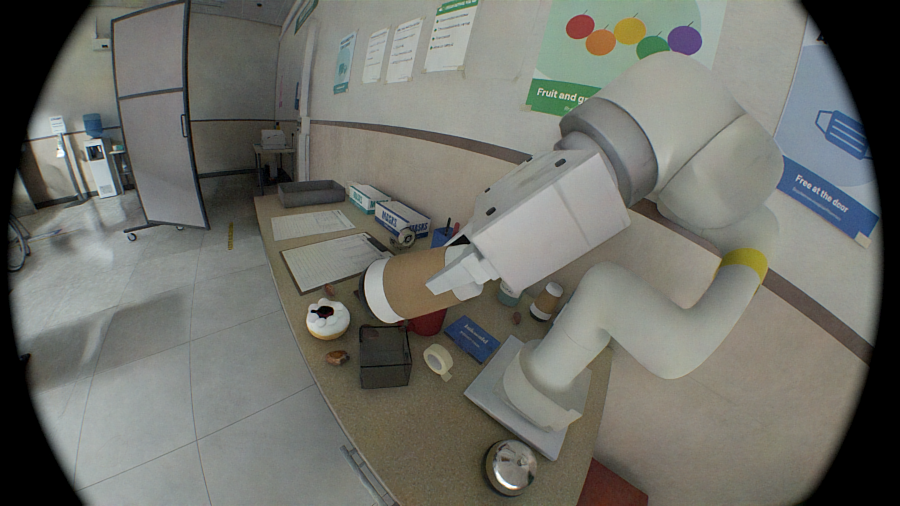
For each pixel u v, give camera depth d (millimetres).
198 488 325
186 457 380
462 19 530
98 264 721
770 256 107
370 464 214
